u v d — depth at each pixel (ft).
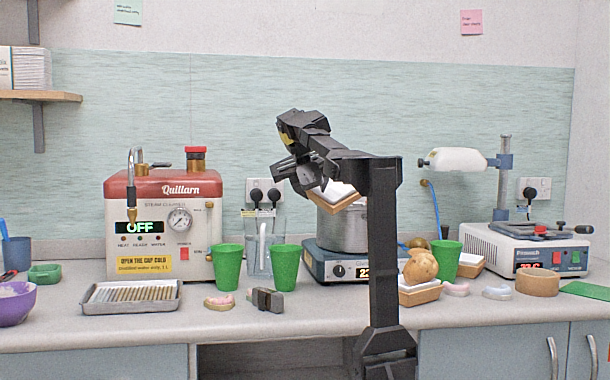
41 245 5.221
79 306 3.982
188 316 3.817
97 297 3.965
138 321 3.706
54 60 5.066
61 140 5.174
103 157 5.266
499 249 4.884
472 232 5.368
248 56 5.390
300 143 3.711
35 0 4.929
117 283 4.259
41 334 3.467
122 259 4.391
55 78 5.089
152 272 4.450
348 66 5.590
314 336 3.921
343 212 4.624
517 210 6.040
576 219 6.077
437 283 4.217
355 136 5.706
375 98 5.690
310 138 3.290
